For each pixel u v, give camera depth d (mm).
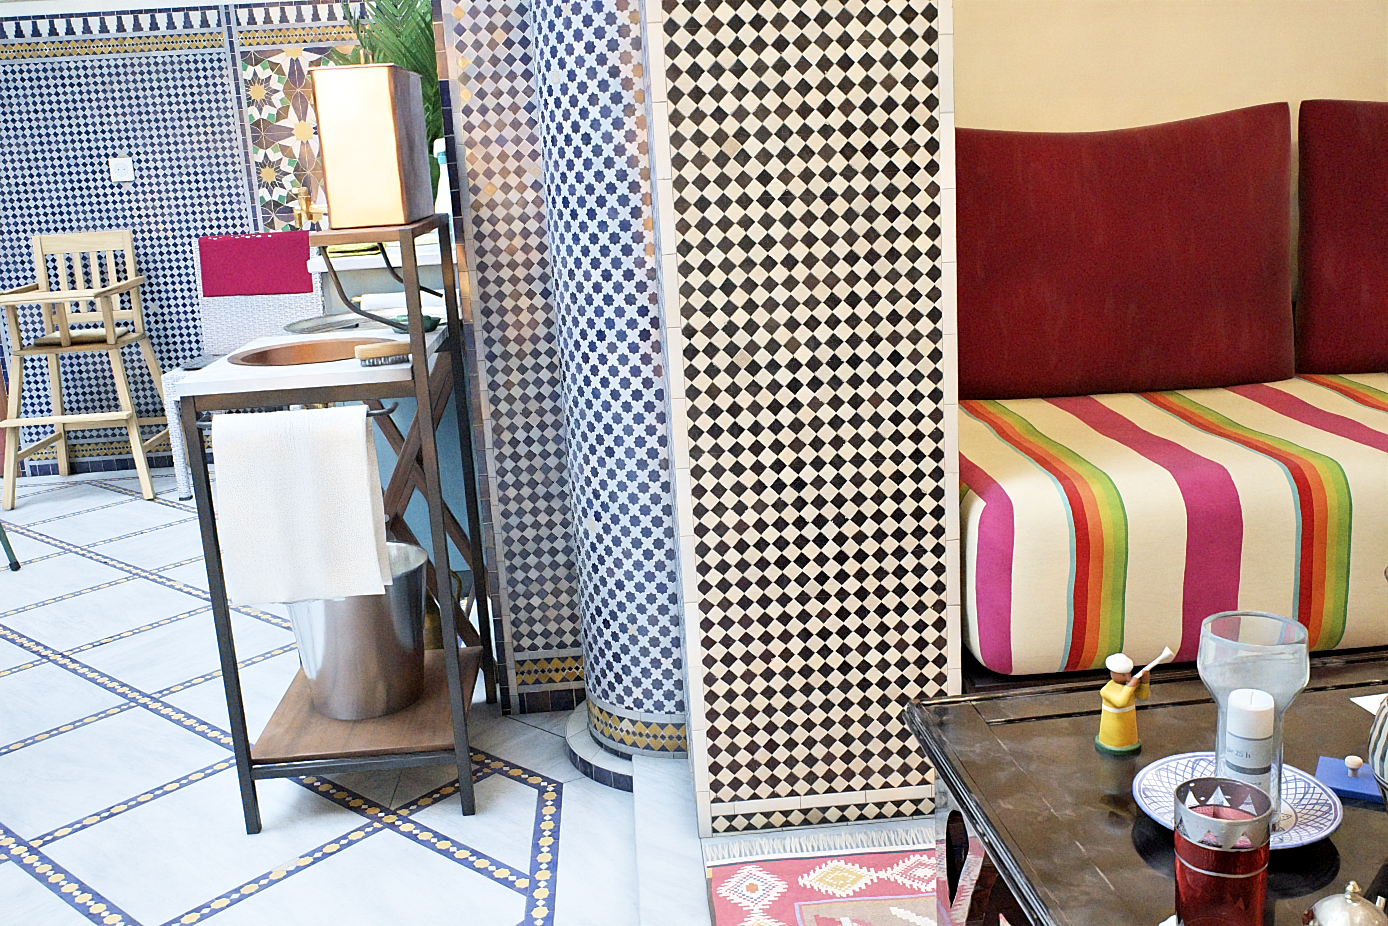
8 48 4795
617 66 2087
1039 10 2606
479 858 2165
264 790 2446
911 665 2043
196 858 2218
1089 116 2660
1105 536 1957
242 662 3088
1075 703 1408
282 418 2046
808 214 1872
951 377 1941
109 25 4799
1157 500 1965
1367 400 2434
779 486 1962
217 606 2187
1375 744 1082
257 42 4847
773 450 1949
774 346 1913
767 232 1874
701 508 1962
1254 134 2549
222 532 2074
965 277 2542
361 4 4840
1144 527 1960
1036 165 2521
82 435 5137
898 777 2086
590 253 2186
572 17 2098
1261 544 1976
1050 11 2608
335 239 2062
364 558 2100
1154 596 1985
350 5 4838
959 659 2046
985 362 2557
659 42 1804
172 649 3198
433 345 2398
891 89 1839
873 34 1821
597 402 2252
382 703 2411
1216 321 2547
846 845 2042
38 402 5097
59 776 2553
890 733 2067
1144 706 1394
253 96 4889
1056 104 2650
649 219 2138
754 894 1917
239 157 4936
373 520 2089
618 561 2307
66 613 3512
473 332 2522
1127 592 1979
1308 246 2611
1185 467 2015
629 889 2048
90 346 4634
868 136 1852
